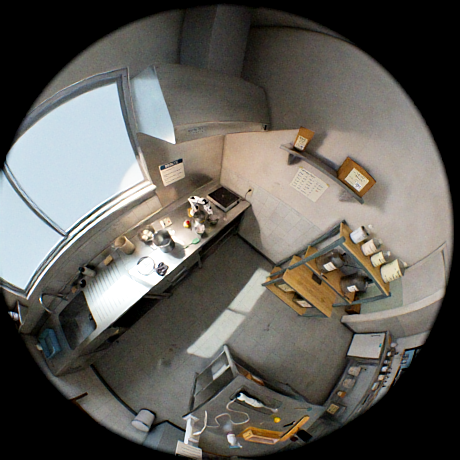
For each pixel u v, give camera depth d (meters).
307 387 0.783
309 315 1.311
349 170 0.469
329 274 0.998
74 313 0.601
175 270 1.010
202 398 0.547
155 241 0.959
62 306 0.476
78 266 0.643
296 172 0.888
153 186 0.916
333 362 0.986
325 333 1.340
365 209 0.604
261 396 0.427
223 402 0.395
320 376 0.870
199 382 0.821
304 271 1.309
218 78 0.334
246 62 0.429
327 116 0.450
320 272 1.003
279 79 0.443
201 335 1.293
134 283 0.824
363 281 0.691
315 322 1.464
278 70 0.386
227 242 2.126
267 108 0.655
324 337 1.300
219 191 1.473
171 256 1.005
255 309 1.563
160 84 0.221
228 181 1.530
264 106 0.625
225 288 1.691
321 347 1.201
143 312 1.181
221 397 0.424
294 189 0.998
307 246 1.208
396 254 0.461
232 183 1.504
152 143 0.663
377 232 0.582
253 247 2.103
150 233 1.041
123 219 0.866
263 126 0.707
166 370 0.932
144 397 0.562
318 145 0.630
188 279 1.692
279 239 1.534
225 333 1.343
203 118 0.397
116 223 0.826
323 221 0.958
